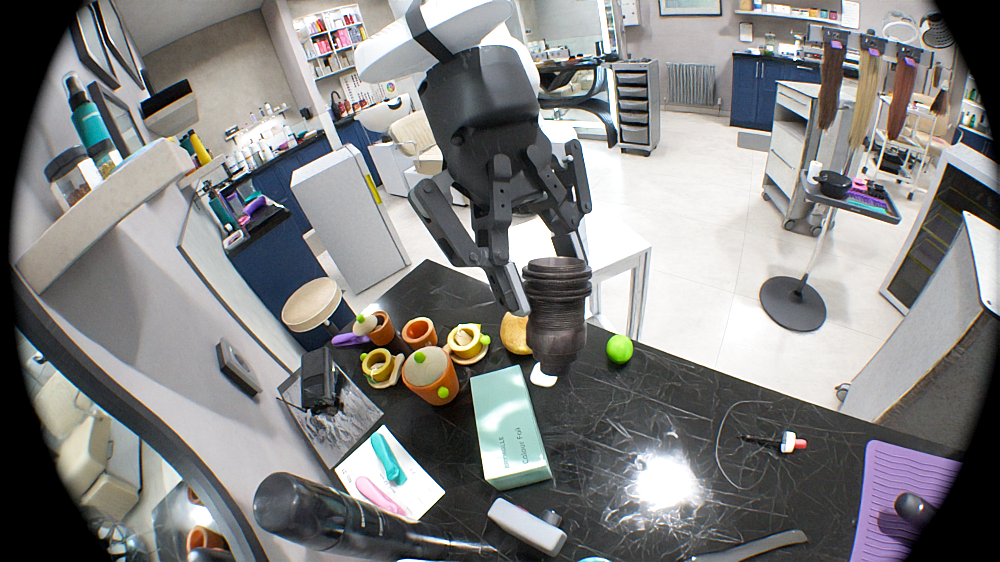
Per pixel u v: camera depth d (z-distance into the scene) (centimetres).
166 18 129.0
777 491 23.4
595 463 33.2
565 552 25.7
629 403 38.3
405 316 60.7
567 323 20.1
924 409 30.4
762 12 223.7
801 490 22.2
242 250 122.2
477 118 17.3
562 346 20.1
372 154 302.1
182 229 62.4
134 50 112.5
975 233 26.0
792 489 22.8
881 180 174.9
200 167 106.1
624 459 32.7
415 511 31.8
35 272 7.0
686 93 355.4
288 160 273.6
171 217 58.2
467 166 18.7
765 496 23.6
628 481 30.5
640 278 85.8
